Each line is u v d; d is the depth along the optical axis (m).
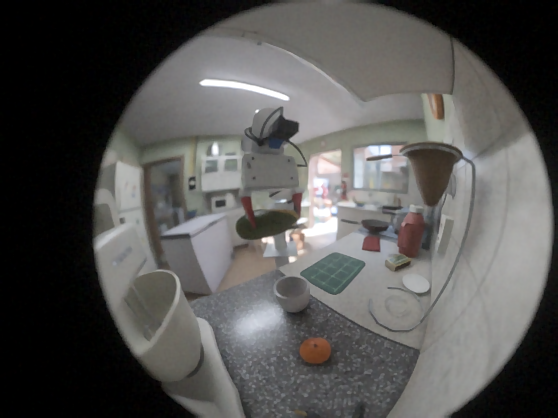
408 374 0.091
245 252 2.247
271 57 0.403
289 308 0.255
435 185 0.161
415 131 1.413
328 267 0.492
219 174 1.802
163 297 0.100
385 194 2.103
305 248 2.534
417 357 0.121
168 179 2.544
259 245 2.593
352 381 0.109
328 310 0.295
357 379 0.112
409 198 1.824
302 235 2.412
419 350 0.137
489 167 0.066
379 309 0.282
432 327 0.155
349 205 2.179
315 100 1.282
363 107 1.364
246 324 0.221
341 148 2.466
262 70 0.554
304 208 3.695
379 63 0.107
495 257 0.054
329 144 2.636
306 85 0.939
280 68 0.587
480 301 0.055
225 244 1.650
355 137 2.185
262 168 0.216
